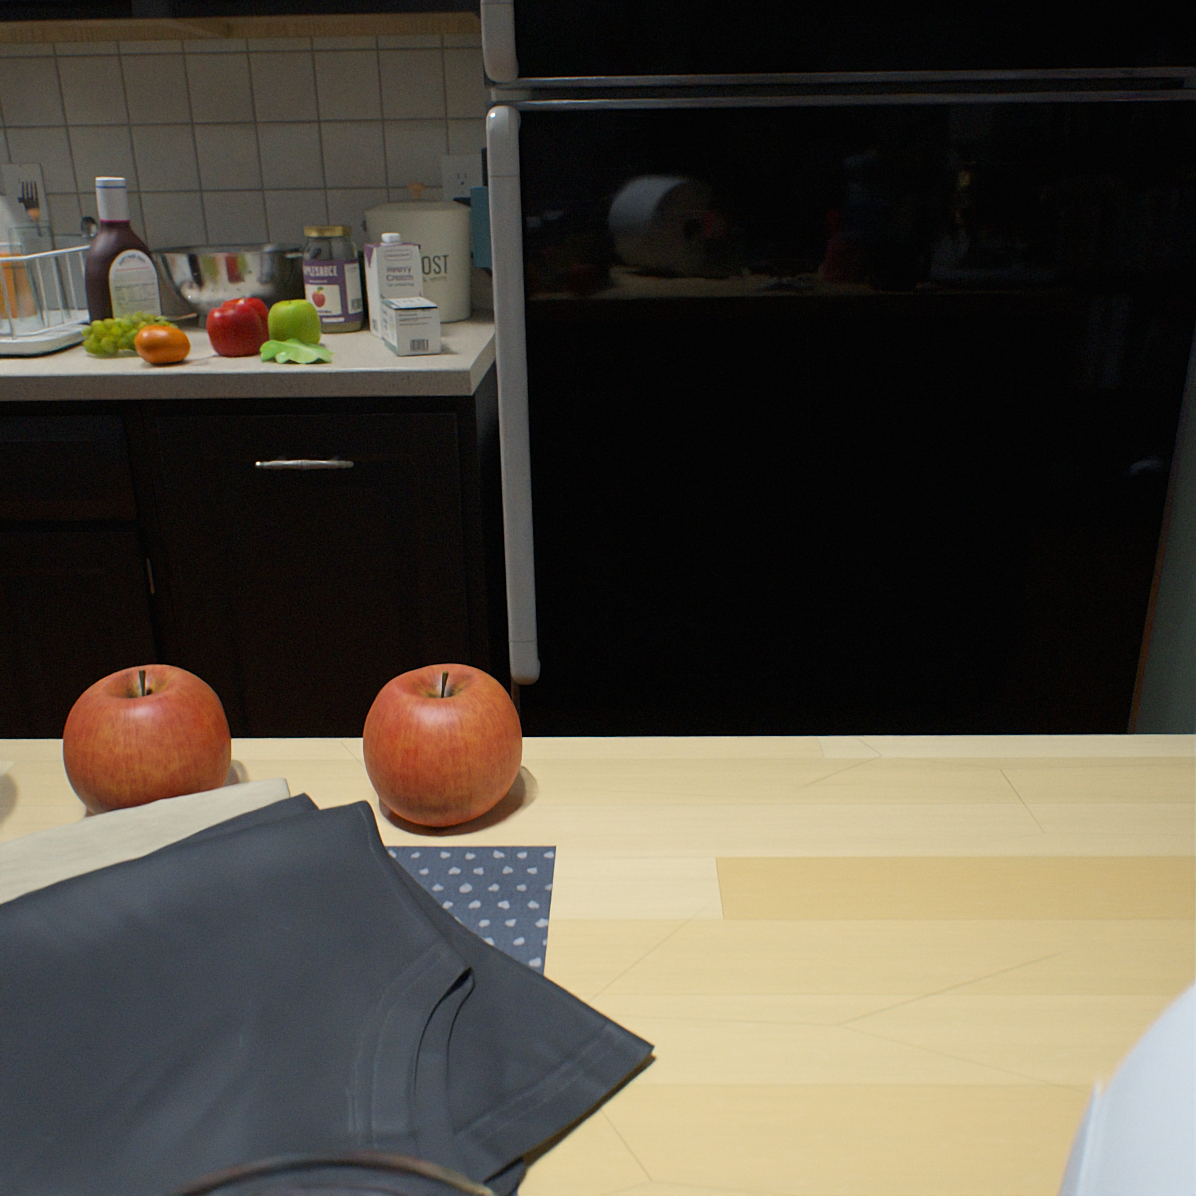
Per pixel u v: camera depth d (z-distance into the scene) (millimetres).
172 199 2040
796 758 504
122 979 334
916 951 381
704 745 517
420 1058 319
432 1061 318
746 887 416
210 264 1794
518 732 455
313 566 1627
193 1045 308
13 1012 317
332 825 401
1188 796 470
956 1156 303
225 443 1564
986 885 415
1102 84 1299
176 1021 317
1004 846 438
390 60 1953
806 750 511
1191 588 1759
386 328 1646
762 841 444
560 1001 351
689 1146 307
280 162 2015
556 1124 308
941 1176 297
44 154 2018
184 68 1965
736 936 390
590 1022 343
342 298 1793
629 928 395
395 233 1847
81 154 2016
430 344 1602
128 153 2014
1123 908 401
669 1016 354
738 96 1311
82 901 359
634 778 490
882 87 1305
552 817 462
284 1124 290
